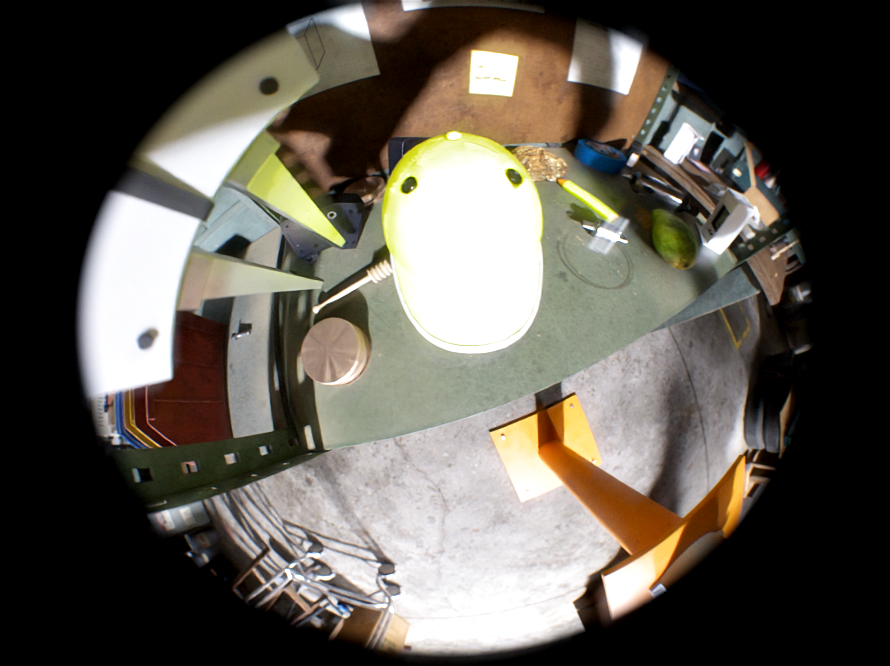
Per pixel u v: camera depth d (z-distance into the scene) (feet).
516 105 0.654
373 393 0.593
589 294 0.619
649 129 0.642
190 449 0.195
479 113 0.698
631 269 0.630
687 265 0.476
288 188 0.212
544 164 0.766
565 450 2.103
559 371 0.554
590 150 0.781
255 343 0.710
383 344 0.641
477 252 0.440
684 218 0.699
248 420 0.596
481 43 0.277
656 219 0.591
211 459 0.233
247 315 0.771
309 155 0.667
